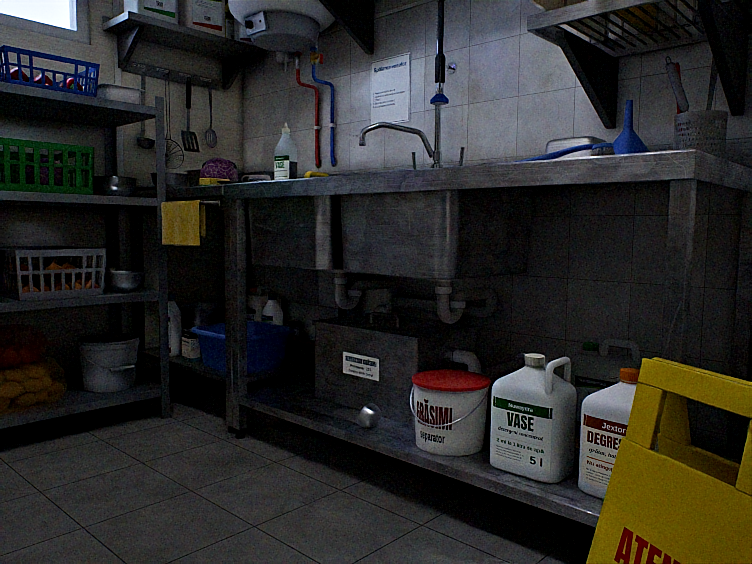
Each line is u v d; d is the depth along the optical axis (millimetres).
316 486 1777
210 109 2900
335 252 1881
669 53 1710
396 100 2392
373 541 1467
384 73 2426
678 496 647
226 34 2879
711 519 607
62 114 2297
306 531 1512
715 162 1182
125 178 2265
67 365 2545
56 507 1626
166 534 1490
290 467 1916
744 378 1576
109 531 1501
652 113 1750
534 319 2042
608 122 1793
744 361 1573
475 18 2131
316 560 1380
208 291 3014
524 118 2025
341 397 2033
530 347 2059
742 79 1560
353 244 1760
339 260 1896
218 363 2345
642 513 686
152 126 2746
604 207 1860
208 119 2950
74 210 2524
